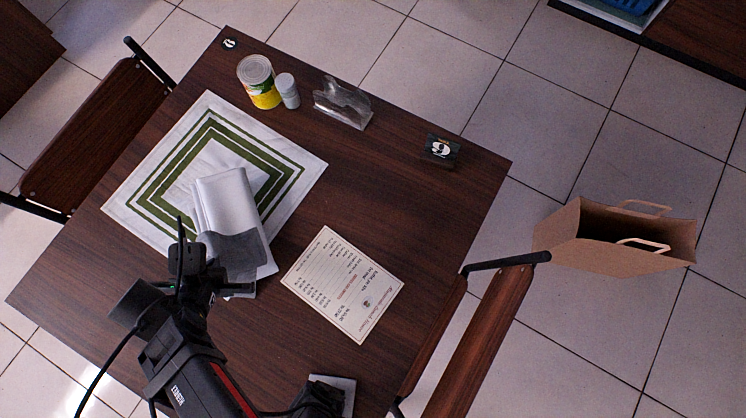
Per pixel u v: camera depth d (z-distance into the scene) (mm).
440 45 1874
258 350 777
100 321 799
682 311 1496
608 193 1640
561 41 1867
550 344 1471
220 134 918
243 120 928
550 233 1416
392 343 776
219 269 651
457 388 736
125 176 893
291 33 1913
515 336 1482
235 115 932
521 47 1861
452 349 1473
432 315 790
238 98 947
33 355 1497
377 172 883
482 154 890
